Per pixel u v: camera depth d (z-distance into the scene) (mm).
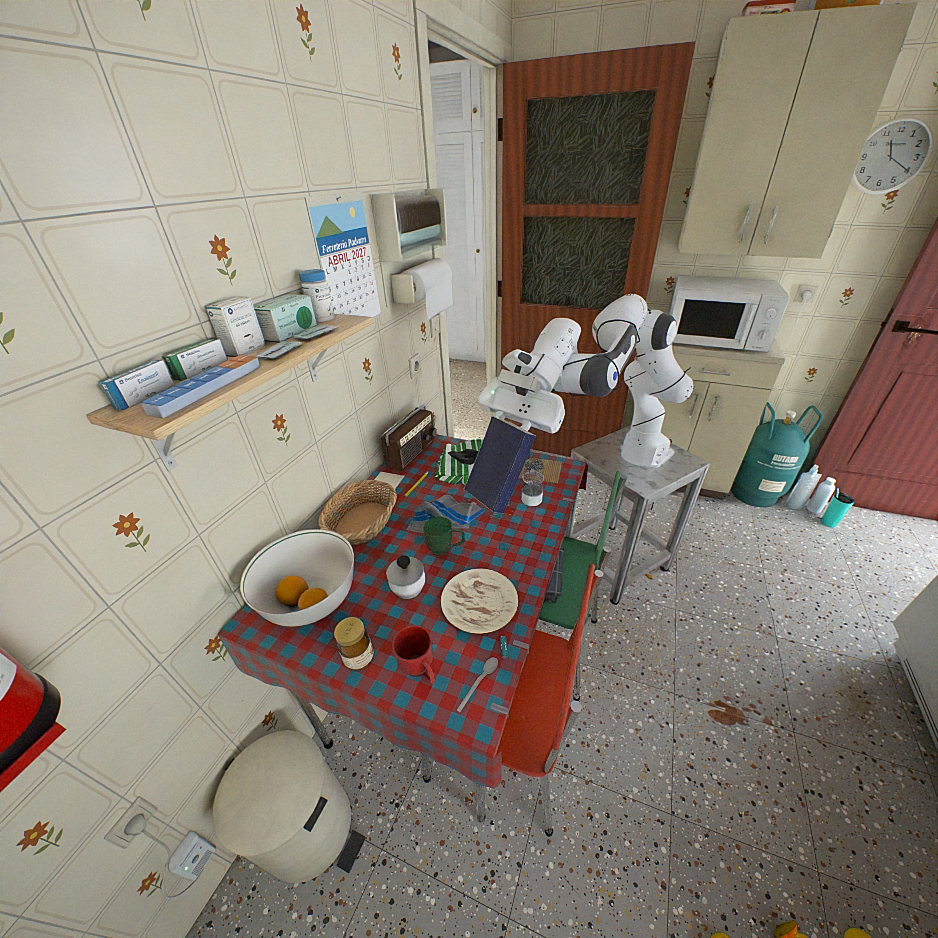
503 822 1264
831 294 1953
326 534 1086
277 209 921
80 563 697
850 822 1221
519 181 2053
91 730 761
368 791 1340
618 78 1696
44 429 617
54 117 553
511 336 2527
